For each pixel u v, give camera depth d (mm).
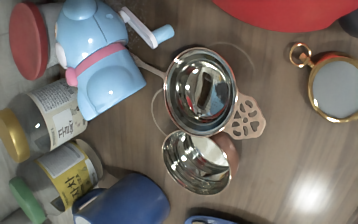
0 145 269
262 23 143
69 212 425
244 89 189
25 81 282
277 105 180
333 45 140
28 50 212
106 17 183
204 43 192
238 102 165
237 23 171
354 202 168
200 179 240
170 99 206
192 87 209
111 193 265
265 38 165
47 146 281
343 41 135
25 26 202
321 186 182
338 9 88
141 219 252
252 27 167
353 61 128
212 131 183
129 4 213
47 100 244
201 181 239
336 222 184
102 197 259
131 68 193
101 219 229
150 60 226
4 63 246
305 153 181
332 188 177
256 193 221
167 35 187
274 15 115
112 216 236
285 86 171
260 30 165
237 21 171
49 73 314
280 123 184
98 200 255
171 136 226
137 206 257
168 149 233
